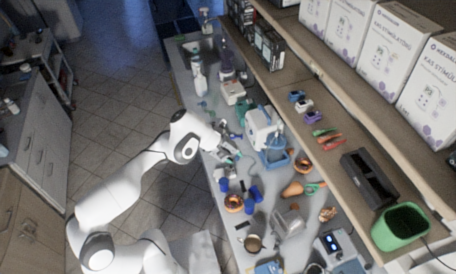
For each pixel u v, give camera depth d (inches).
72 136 118.30
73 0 167.23
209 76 82.62
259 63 54.82
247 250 45.01
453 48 18.98
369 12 25.49
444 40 19.75
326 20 32.64
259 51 55.46
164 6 189.62
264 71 52.97
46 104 96.95
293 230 46.86
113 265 32.09
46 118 94.15
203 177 100.13
